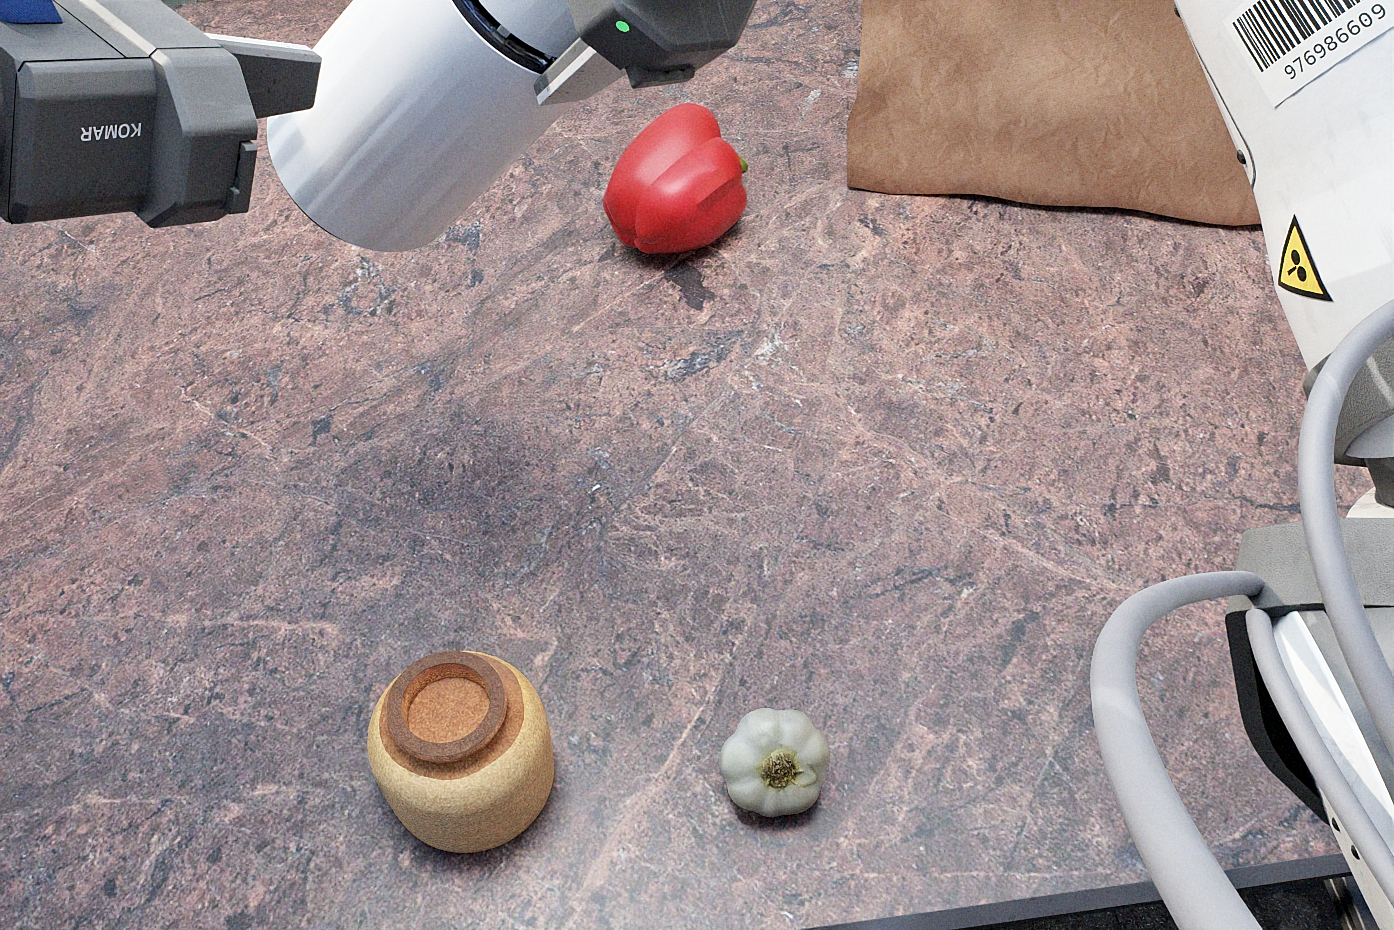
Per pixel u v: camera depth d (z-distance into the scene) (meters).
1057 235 0.841
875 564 0.695
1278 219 0.259
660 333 0.798
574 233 0.853
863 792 0.619
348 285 0.830
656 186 0.788
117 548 0.714
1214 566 0.689
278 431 0.760
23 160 0.371
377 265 0.841
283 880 0.600
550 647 0.670
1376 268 0.240
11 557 0.712
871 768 0.626
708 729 0.640
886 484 0.726
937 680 0.653
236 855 0.608
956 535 0.705
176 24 0.407
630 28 0.392
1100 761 0.625
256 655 0.671
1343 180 0.241
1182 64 0.748
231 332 0.809
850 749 0.632
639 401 0.767
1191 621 0.669
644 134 0.803
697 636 0.672
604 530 0.713
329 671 0.665
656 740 0.638
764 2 1.003
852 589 0.686
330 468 0.743
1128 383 0.765
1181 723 0.635
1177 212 0.836
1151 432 0.743
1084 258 0.828
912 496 0.721
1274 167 0.255
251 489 0.735
